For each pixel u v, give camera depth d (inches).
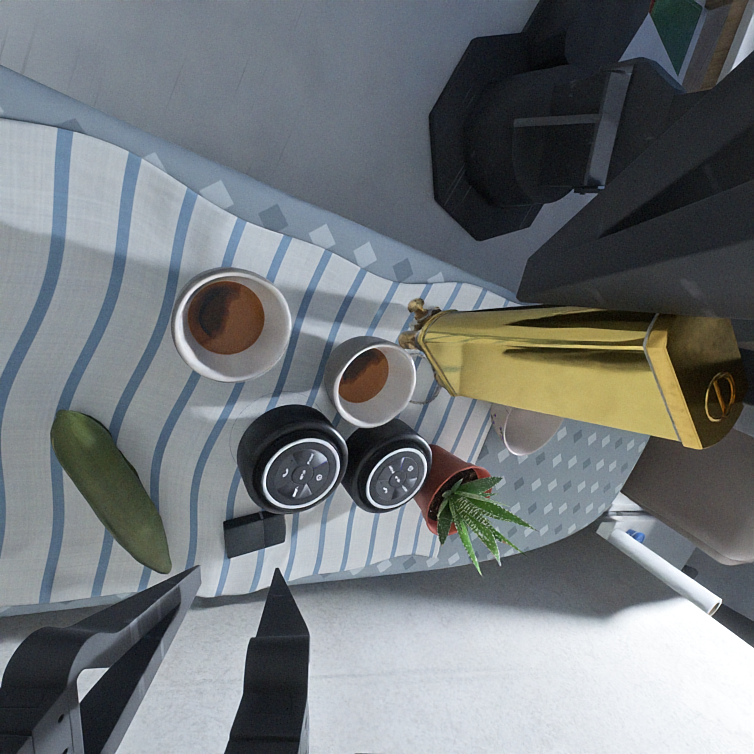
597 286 2.46
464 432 19.44
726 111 2.09
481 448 20.53
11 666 4.94
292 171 16.12
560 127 16.29
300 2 14.22
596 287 2.48
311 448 12.71
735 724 23.80
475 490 16.89
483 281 16.76
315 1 14.40
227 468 14.51
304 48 14.76
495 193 18.92
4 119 8.90
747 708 25.44
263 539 15.79
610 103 14.91
